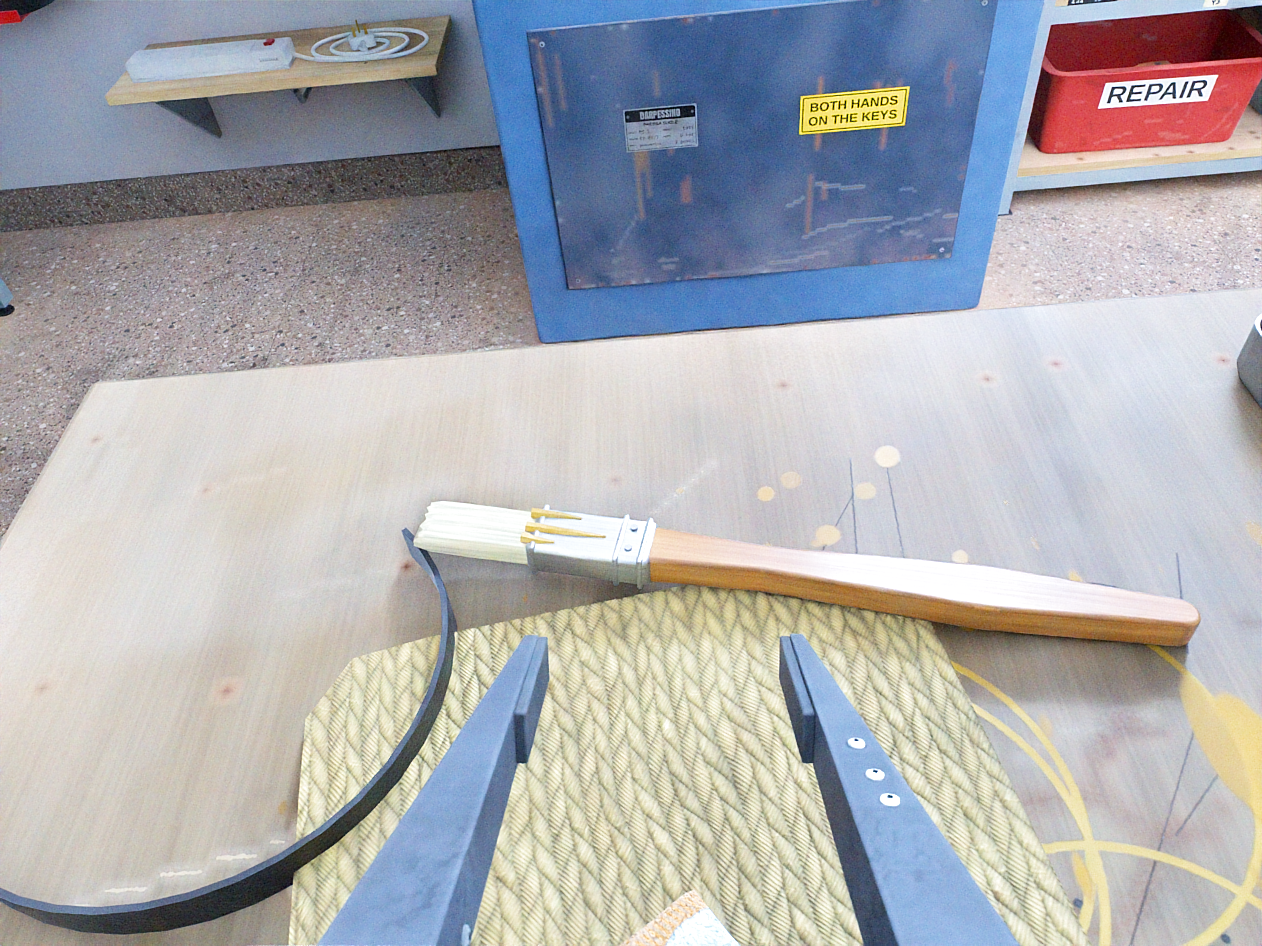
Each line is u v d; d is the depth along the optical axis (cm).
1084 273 174.6
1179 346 30.8
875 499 27.3
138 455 31.3
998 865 19.5
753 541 26.6
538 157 146.3
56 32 188.6
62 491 30.4
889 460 28.2
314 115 202.2
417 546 25.8
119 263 205.3
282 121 203.0
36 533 29.1
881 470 28.1
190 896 19.7
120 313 191.6
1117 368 30.3
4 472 160.7
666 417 30.5
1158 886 19.4
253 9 186.5
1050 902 18.9
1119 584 24.6
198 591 27.0
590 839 20.6
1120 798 20.7
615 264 159.9
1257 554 24.9
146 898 20.9
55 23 187.4
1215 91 175.3
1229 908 19.0
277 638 25.6
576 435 30.2
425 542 25.6
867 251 159.4
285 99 199.6
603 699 23.0
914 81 138.6
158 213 216.4
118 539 28.7
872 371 31.2
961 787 20.7
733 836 20.4
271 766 23.0
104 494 30.1
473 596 26.1
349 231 206.7
